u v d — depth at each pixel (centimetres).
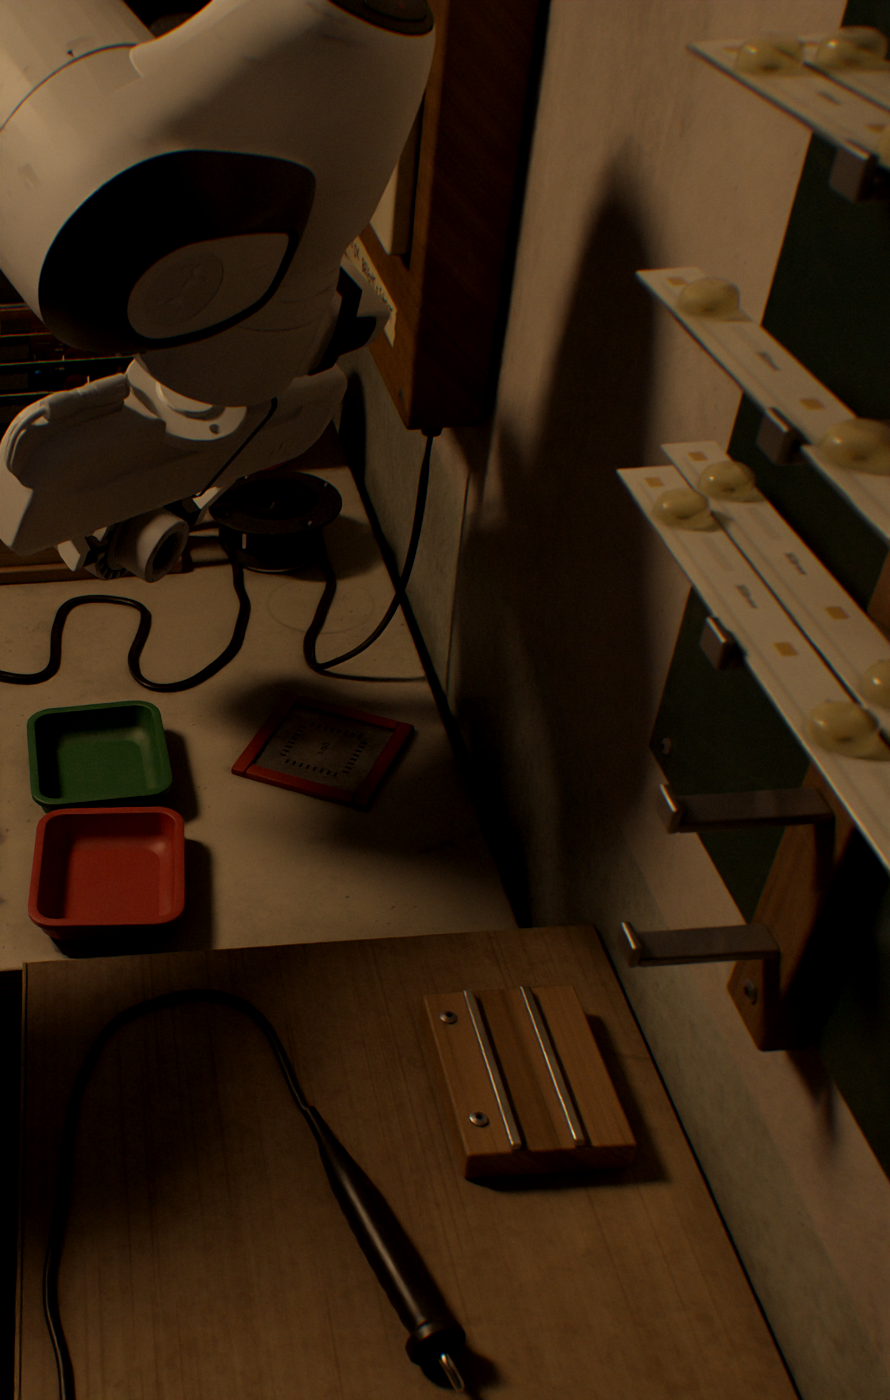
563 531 62.2
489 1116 51.4
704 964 49.9
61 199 45.8
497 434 71.5
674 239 48.4
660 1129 52.5
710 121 45.1
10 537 64.9
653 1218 49.6
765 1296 46.8
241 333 56.9
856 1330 40.8
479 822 75.4
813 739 30.1
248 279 50.4
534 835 69.7
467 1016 55.2
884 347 34.9
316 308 57.4
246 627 91.4
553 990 56.0
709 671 46.4
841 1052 39.4
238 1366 46.0
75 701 85.8
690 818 36.6
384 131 49.9
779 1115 44.8
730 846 45.7
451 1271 48.3
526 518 67.5
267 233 48.6
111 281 47.1
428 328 69.0
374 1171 51.6
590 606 59.3
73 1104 54.1
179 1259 49.1
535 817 69.3
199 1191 51.3
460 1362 45.7
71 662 89.1
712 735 46.5
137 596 95.0
